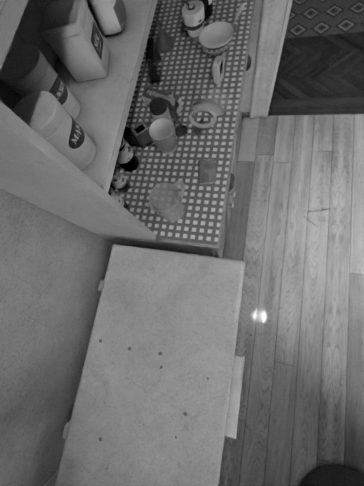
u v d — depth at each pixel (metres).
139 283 0.869
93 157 0.545
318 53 1.898
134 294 0.863
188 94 1.015
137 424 0.757
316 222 1.593
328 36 1.916
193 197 0.895
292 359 1.434
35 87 0.486
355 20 1.891
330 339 1.417
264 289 1.563
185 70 1.051
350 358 1.373
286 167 1.730
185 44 1.087
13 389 0.696
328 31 1.922
